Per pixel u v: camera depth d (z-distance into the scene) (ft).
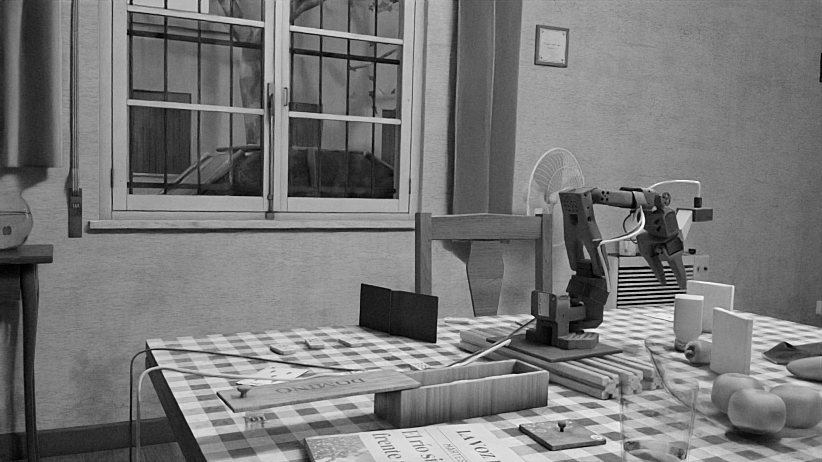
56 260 8.548
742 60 13.044
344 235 10.049
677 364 3.863
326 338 4.195
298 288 9.824
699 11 12.517
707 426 2.881
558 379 3.403
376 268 10.297
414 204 10.604
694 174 12.763
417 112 10.509
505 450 2.461
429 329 4.164
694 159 12.735
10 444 8.438
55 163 8.087
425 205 10.555
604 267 3.686
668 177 12.513
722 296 4.639
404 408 2.717
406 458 2.364
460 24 10.121
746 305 13.573
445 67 10.519
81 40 8.478
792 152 13.793
